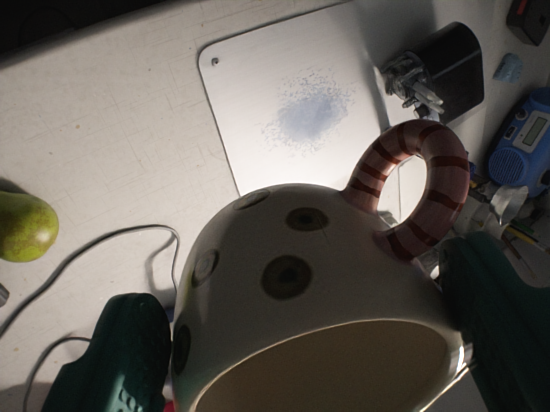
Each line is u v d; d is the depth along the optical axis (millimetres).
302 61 383
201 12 304
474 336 83
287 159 443
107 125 310
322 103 426
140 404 86
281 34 353
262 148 414
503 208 561
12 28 815
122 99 306
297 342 168
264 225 105
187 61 320
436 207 86
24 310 347
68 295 373
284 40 358
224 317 85
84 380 74
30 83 260
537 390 54
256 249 97
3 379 376
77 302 384
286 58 370
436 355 117
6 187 286
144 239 392
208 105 354
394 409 126
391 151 111
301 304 80
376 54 433
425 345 124
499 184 742
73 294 376
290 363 160
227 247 104
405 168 595
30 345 376
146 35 290
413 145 101
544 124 637
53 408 69
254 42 342
